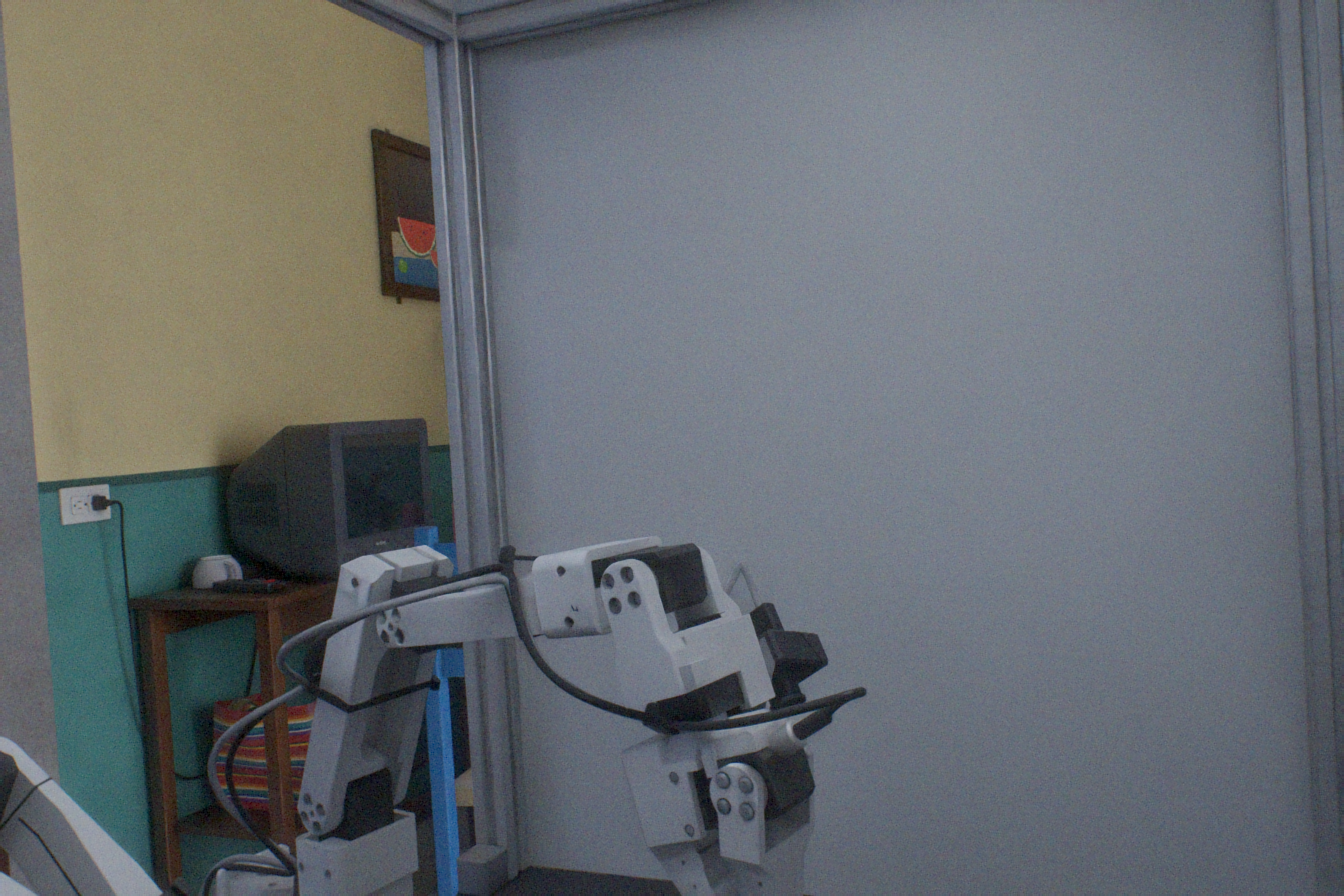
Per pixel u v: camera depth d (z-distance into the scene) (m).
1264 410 0.686
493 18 0.837
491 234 0.880
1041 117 0.726
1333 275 0.643
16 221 2.128
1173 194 0.699
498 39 0.858
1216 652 0.702
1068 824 0.739
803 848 0.444
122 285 2.345
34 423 2.138
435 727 2.047
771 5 0.789
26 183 2.147
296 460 2.378
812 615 0.798
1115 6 0.707
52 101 2.210
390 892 0.577
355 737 0.547
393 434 2.549
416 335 3.332
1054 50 0.721
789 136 0.788
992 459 0.747
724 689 0.451
